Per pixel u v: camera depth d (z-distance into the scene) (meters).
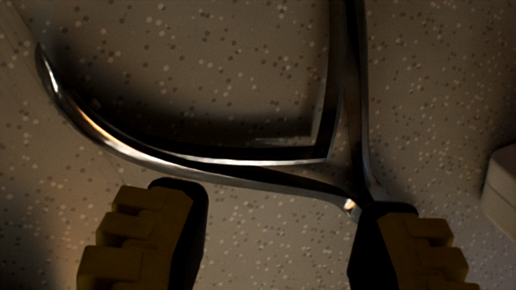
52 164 0.214
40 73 0.187
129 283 0.126
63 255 0.233
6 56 0.192
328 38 0.231
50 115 0.206
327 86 0.234
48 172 0.215
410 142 0.270
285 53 0.227
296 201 0.262
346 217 0.277
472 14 0.251
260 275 0.275
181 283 0.130
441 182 0.290
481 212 0.314
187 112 0.224
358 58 0.221
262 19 0.218
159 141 0.217
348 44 0.224
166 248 0.138
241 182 0.228
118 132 0.203
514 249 0.344
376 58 0.243
